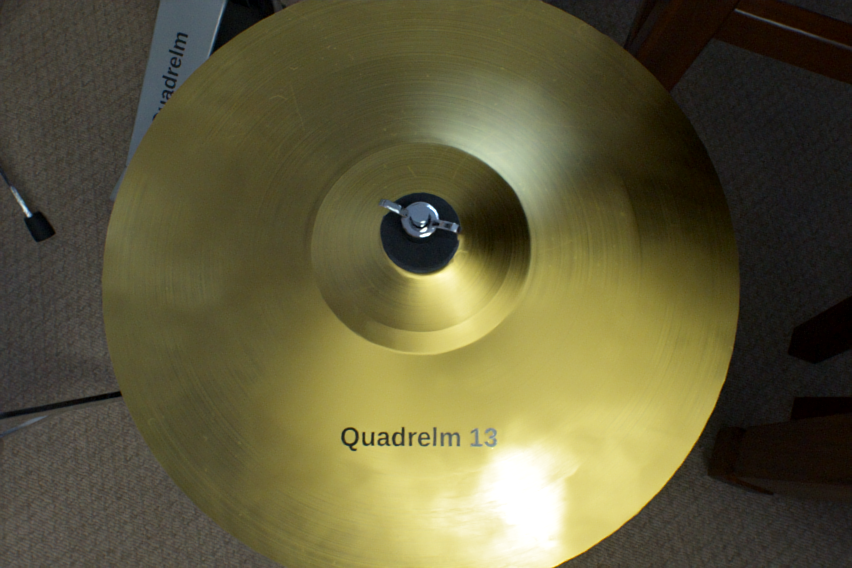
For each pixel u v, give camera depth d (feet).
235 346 1.165
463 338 1.146
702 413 1.170
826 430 1.855
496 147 1.238
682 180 1.263
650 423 1.156
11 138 2.899
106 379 2.658
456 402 1.134
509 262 1.169
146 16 3.043
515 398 1.140
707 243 1.237
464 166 1.213
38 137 2.901
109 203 2.831
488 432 1.130
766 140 2.912
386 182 1.189
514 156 1.235
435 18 1.338
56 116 2.925
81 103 2.940
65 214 2.819
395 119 1.253
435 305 1.135
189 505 2.547
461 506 1.115
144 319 1.196
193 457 1.144
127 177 1.270
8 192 2.841
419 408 1.132
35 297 2.735
